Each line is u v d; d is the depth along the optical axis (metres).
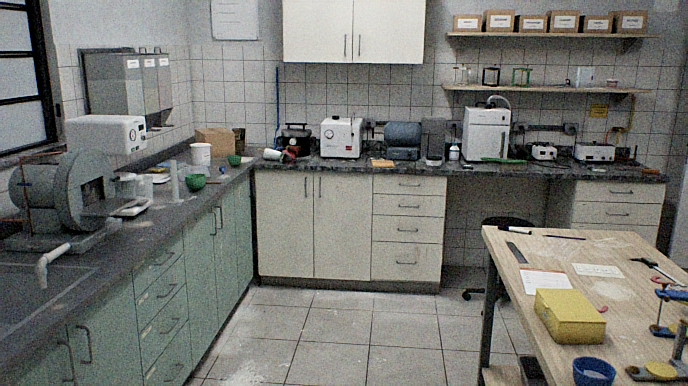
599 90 3.396
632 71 3.572
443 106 3.749
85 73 2.529
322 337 3.038
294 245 3.517
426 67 3.690
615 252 1.971
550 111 3.690
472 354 2.888
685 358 1.298
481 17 3.375
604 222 3.283
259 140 3.940
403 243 3.442
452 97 3.727
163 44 3.406
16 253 1.892
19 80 2.223
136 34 3.051
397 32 3.342
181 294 2.357
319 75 3.773
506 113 3.385
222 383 2.614
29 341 1.336
